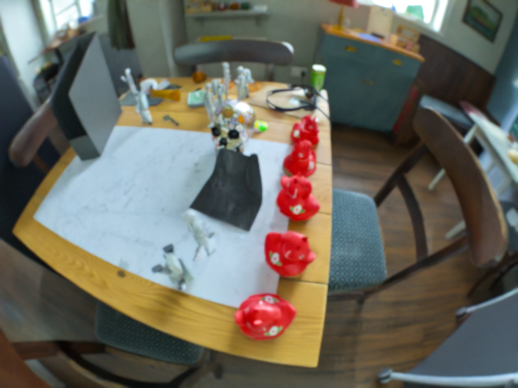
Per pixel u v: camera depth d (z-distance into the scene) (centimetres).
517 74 81.3
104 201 42.1
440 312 87.5
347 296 77.8
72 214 39.3
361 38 120.1
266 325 22.8
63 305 82.6
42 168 51.9
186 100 69.0
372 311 93.7
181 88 75.5
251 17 148.4
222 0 137.3
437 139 49.1
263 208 42.7
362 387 68.5
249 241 38.3
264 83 77.8
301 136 50.9
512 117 84.6
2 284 74.8
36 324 68.8
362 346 82.5
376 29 129.5
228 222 39.6
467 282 96.2
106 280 31.5
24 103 45.5
